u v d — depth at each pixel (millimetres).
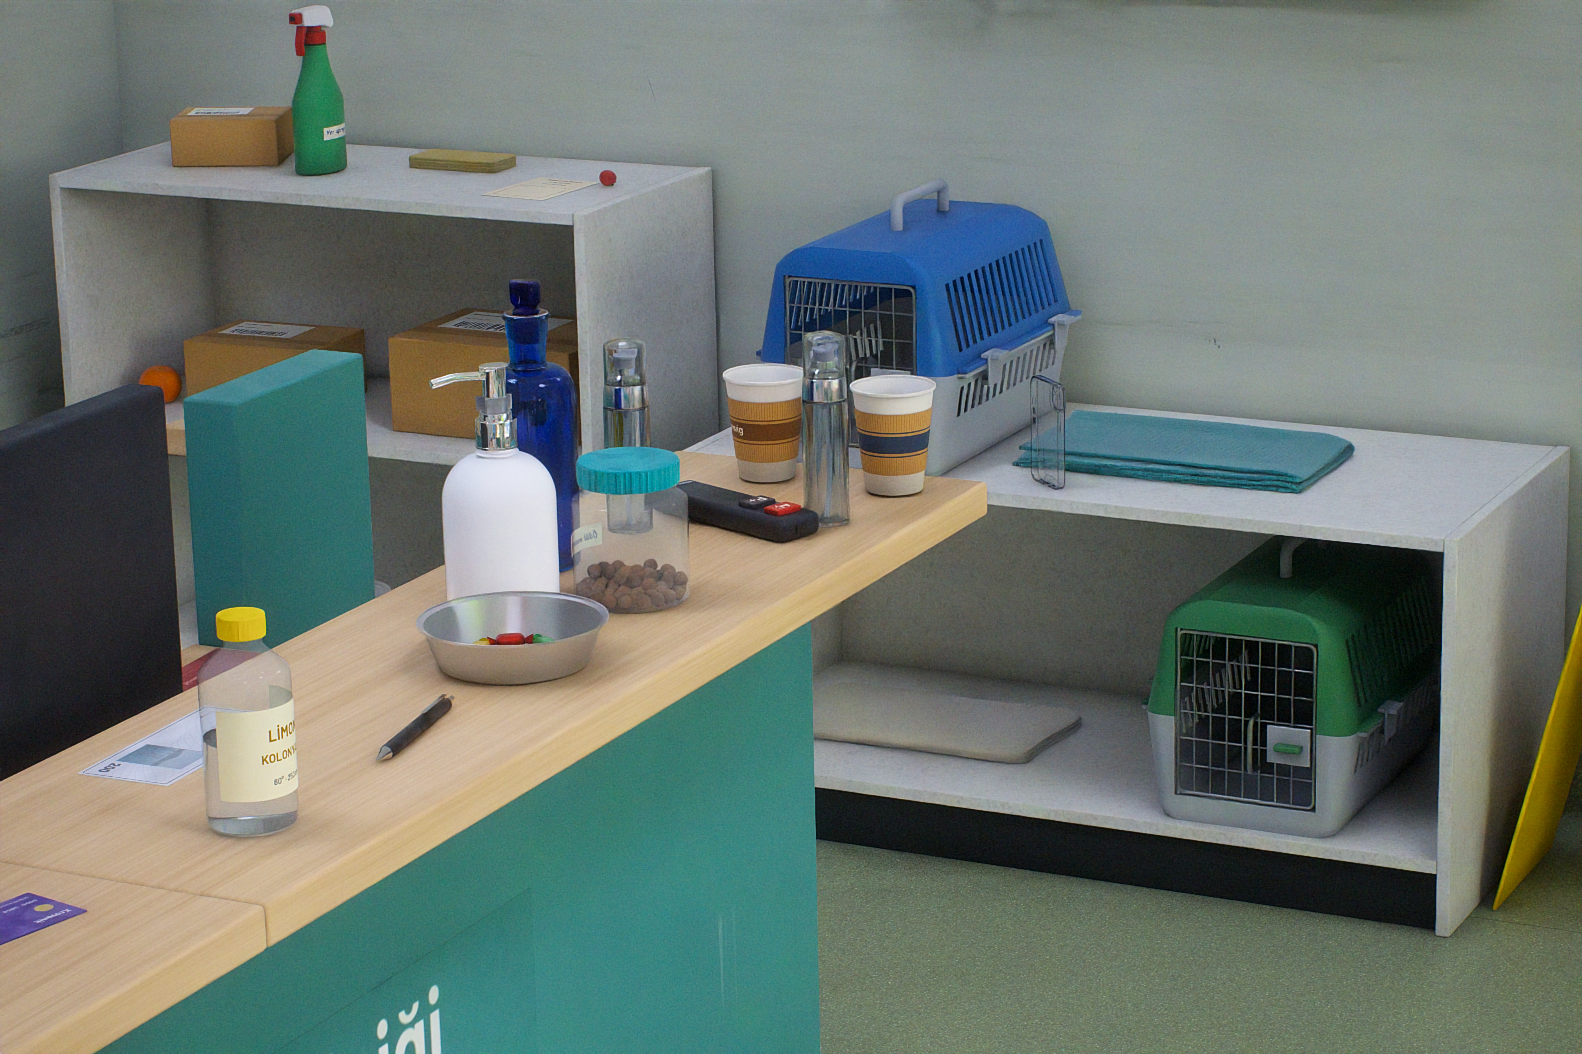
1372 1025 4748
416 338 5737
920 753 5450
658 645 2946
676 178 5703
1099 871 5239
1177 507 5054
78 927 2409
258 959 2751
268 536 3799
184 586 6233
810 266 5207
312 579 3876
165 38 6170
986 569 5740
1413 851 5034
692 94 5782
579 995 3179
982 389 5279
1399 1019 4764
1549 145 5233
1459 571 4899
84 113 6159
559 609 2955
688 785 3315
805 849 3534
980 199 5619
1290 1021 4765
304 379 3828
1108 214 5537
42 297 6109
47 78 6066
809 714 3514
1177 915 5113
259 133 5858
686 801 3315
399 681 2875
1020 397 5412
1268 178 5419
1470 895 5088
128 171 5856
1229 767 5355
